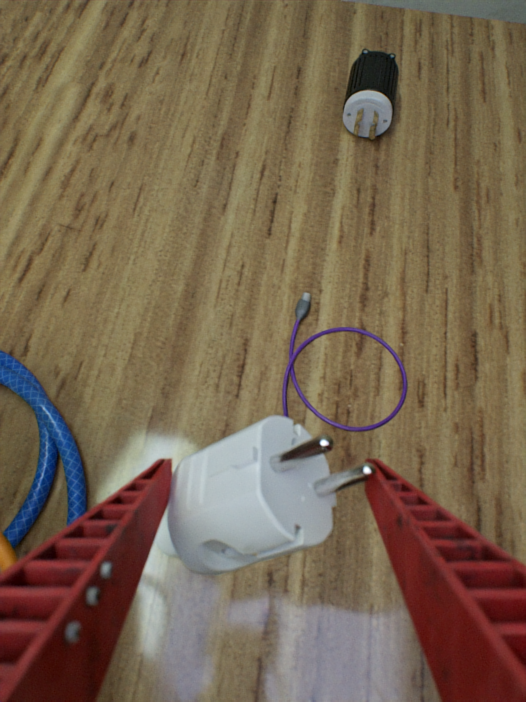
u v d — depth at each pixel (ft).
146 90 2.300
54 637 0.248
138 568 0.407
